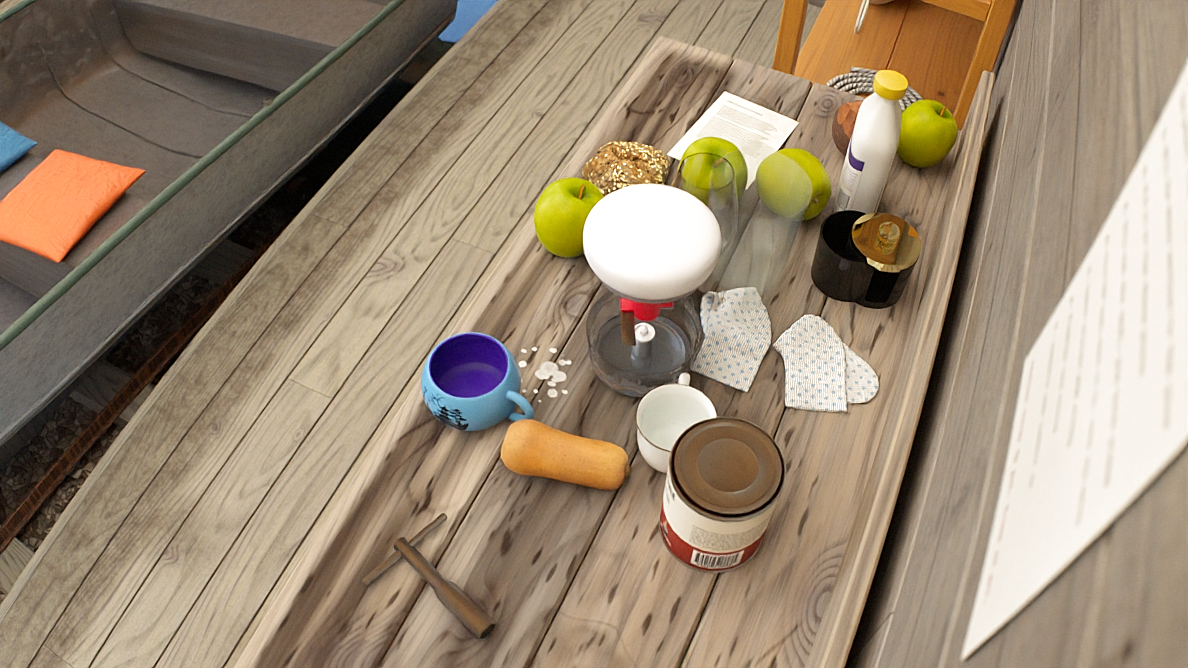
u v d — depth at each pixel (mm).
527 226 1194
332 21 2809
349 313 2240
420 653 850
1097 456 358
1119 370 366
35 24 2694
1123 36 551
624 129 1316
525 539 929
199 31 2893
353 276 2313
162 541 1843
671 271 847
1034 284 637
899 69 1902
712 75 1402
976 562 518
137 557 1814
